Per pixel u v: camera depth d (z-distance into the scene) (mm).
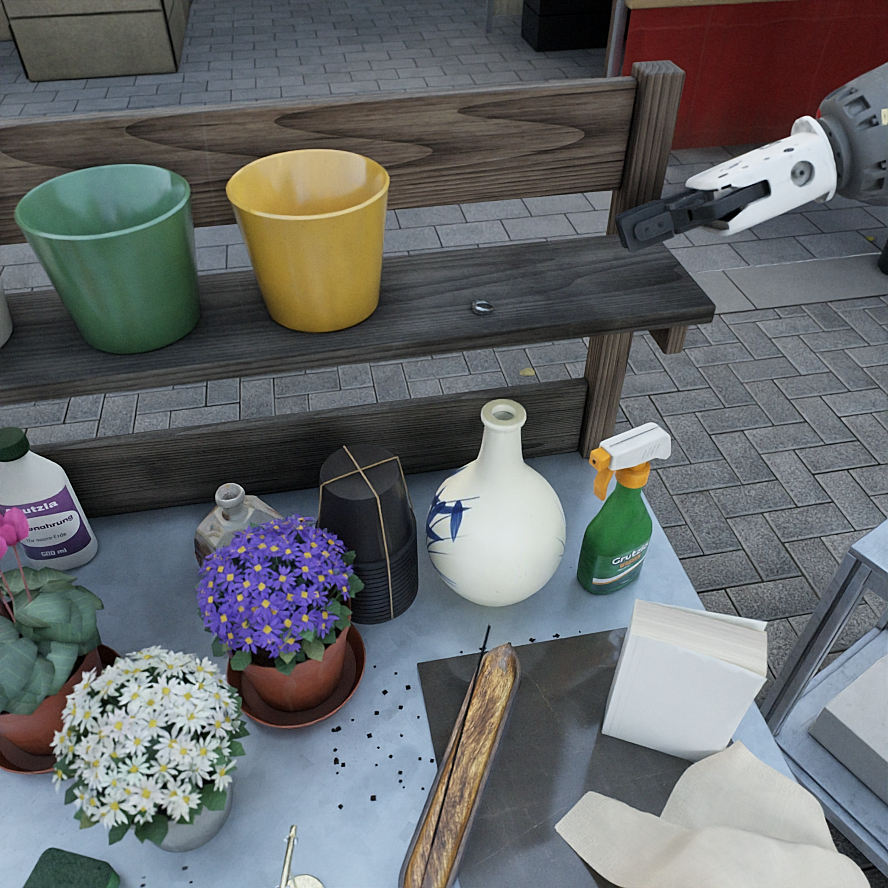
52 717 696
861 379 2570
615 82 732
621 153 780
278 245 616
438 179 762
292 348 670
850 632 1845
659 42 3440
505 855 678
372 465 775
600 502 995
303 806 713
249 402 2496
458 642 842
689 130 3748
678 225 666
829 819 1424
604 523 825
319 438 959
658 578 904
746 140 3841
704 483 2215
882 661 1506
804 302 2921
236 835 695
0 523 626
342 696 791
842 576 1174
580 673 809
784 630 1851
